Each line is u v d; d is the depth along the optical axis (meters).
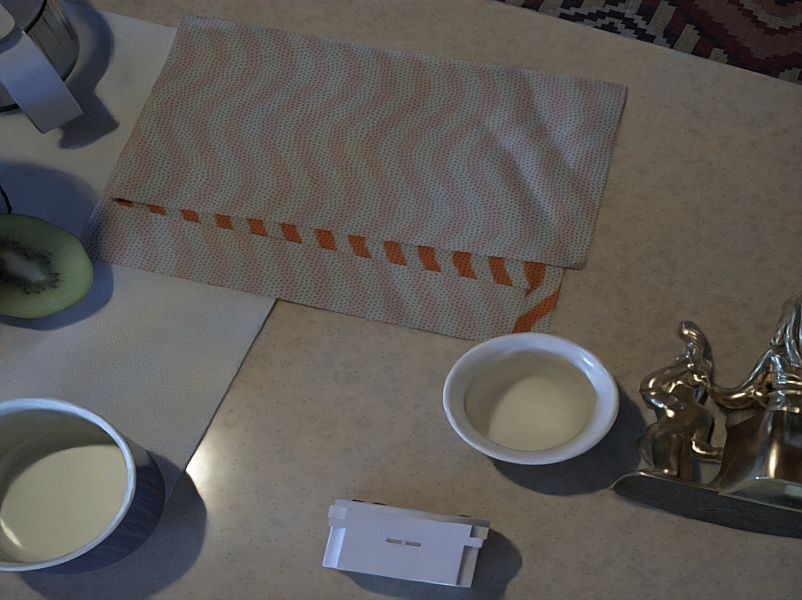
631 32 1.651
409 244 0.594
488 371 0.543
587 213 0.599
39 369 0.576
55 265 0.561
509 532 0.548
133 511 0.495
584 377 0.526
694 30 1.651
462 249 0.591
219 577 0.544
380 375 0.575
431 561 0.491
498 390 0.562
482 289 0.586
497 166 0.606
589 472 0.557
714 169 0.608
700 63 0.629
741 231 0.596
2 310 0.562
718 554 0.543
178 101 0.617
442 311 0.583
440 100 0.619
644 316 0.582
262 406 0.571
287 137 0.610
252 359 0.579
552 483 0.556
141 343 0.579
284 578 0.543
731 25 1.653
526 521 0.550
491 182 0.603
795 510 0.511
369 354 0.578
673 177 0.607
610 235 0.597
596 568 0.542
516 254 0.590
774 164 0.608
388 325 0.583
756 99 0.621
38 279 0.561
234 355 0.576
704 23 1.655
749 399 0.536
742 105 0.620
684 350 0.576
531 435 0.558
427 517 0.493
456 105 0.618
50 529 0.543
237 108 0.616
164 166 0.605
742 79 0.625
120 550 0.519
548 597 0.538
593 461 0.559
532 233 0.593
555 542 0.546
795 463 0.490
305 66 0.623
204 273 0.588
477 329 0.579
